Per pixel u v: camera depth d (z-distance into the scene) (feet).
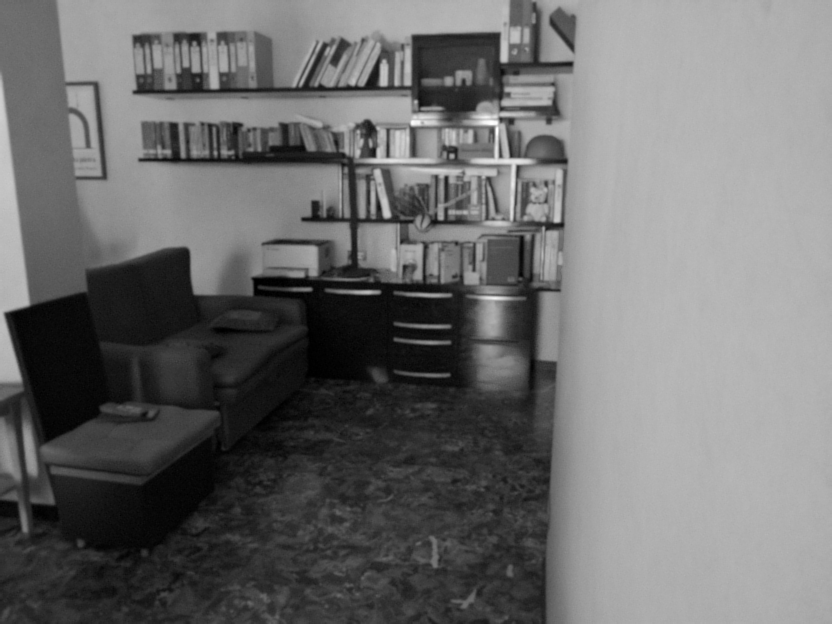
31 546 7.942
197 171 15.748
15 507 8.555
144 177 16.034
